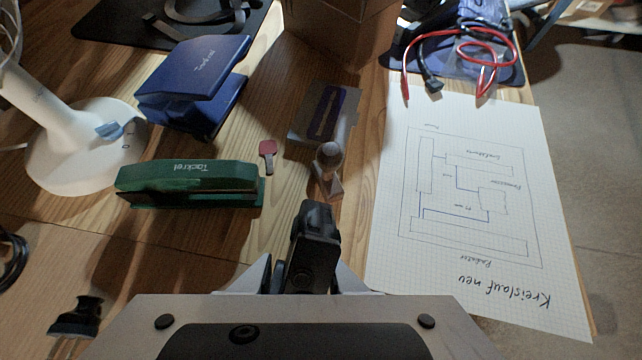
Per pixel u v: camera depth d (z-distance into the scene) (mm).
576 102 1389
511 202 290
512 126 342
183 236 268
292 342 66
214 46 301
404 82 362
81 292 242
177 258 257
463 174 306
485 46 394
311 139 311
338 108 335
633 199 1122
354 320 95
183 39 404
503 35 432
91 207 281
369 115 349
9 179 296
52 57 394
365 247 265
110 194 289
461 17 420
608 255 1007
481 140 330
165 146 320
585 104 1383
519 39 1640
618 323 897
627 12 1470
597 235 1044
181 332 68
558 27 1706
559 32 1681
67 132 270
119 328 88
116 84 369
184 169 239
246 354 62
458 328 93
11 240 253
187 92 264
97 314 223
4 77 214
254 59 399
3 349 220
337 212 283
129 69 384
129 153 295
